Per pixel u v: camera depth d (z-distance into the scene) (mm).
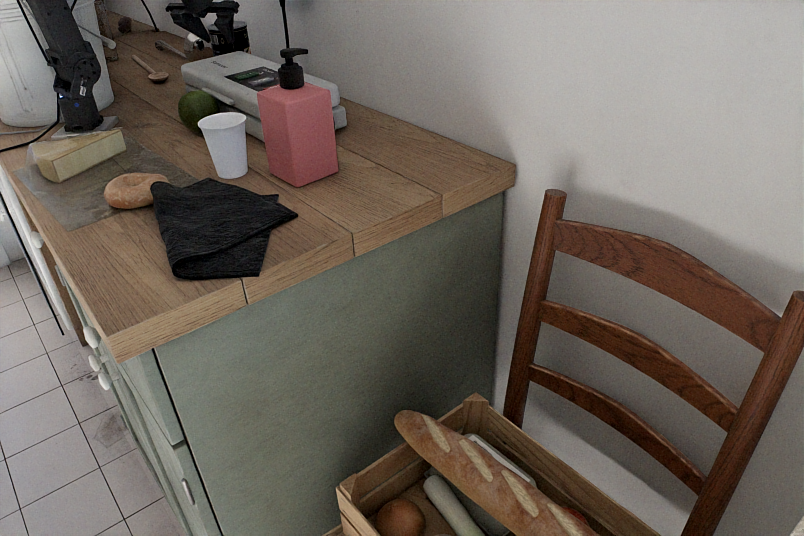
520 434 891
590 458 1039
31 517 1437
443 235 879
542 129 844
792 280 646
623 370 899
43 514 1444
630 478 977
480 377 1122
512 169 900
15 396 1793
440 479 871
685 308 770
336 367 850
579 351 959
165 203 786
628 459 964
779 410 717
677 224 733
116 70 1473
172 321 632
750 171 638
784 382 635
